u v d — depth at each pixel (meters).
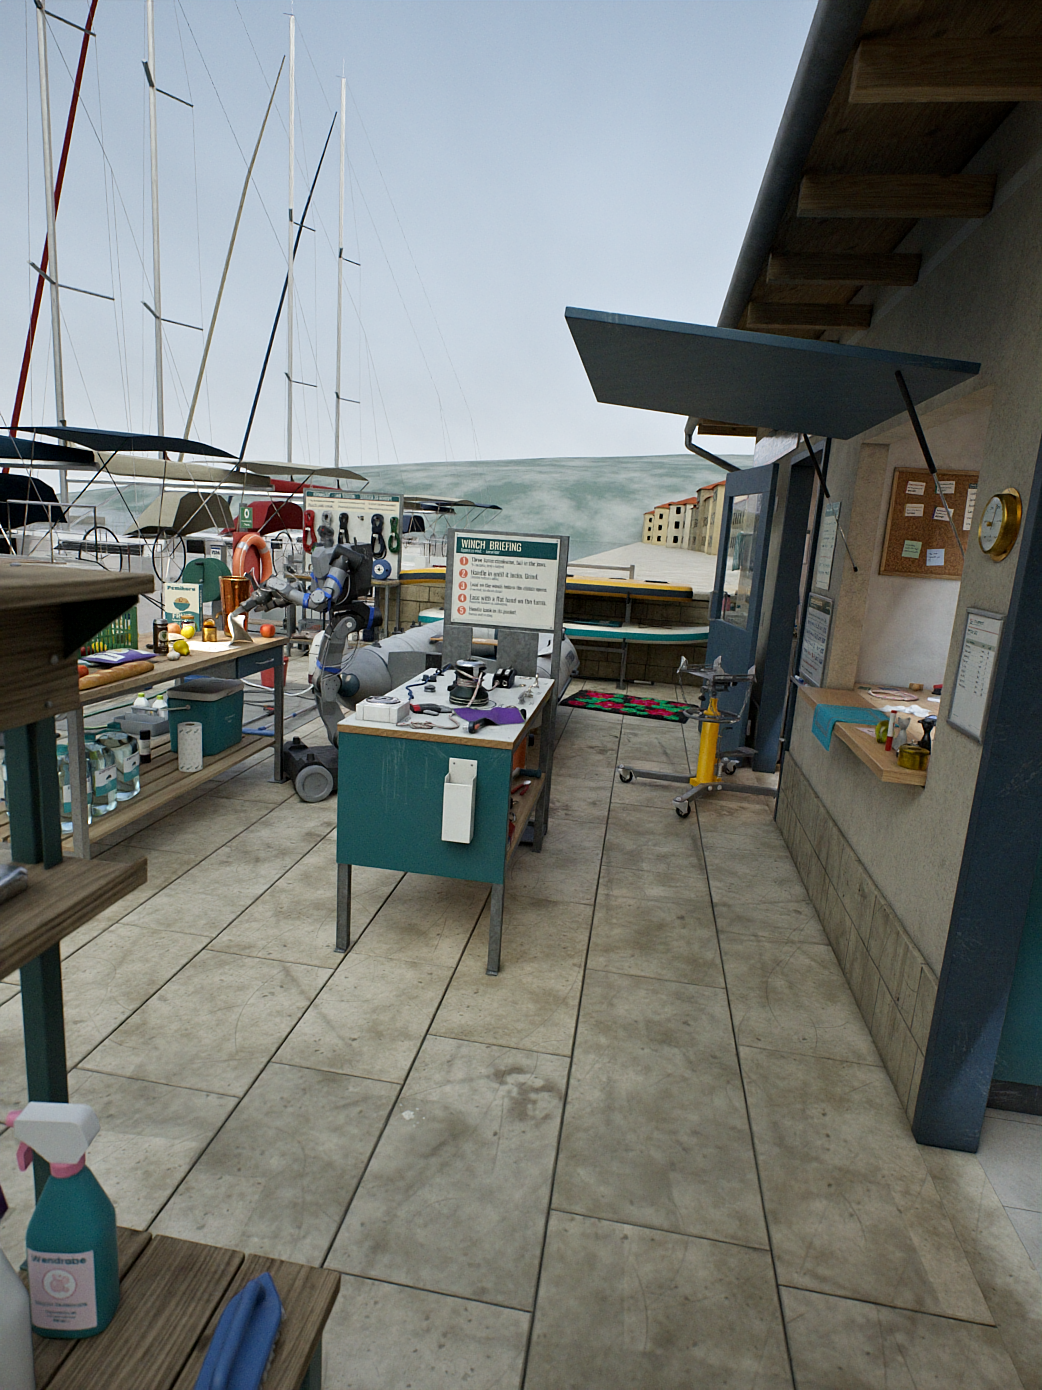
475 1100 2.174
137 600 0.804
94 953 2.762
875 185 2.311
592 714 6.943
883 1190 1.957
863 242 3.154
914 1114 2.149
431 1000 2.616
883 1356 1.552
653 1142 2.064
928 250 2.816
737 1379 1.491
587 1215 1.835
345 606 4.440
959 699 2.162
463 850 2.722
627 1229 1.798
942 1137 2.103
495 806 2.673
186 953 2.799
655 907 3.379
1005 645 1.877
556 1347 1.528
